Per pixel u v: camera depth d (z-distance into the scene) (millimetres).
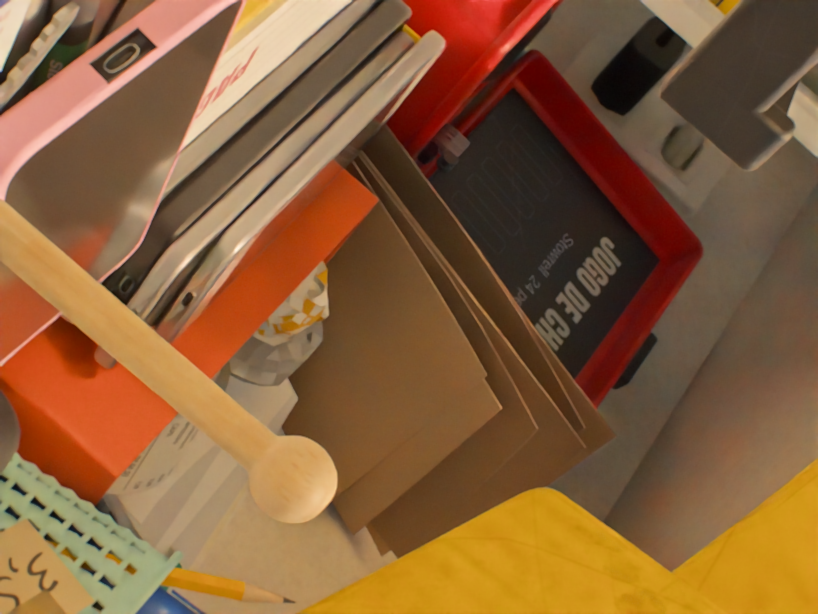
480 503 783
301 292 695
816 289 945
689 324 1069
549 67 967
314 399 826
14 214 250
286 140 606
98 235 492
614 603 59
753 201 1155
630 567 60
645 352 934
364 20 646
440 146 836
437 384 750
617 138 1059
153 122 438
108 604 577
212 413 249
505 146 956
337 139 615
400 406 775
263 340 711
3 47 353
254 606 834
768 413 828
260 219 583
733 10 440
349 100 631
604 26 1176
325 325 798
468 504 789
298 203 636
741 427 853
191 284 592
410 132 782
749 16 437
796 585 73
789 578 73
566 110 978
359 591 57
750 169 464
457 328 728
